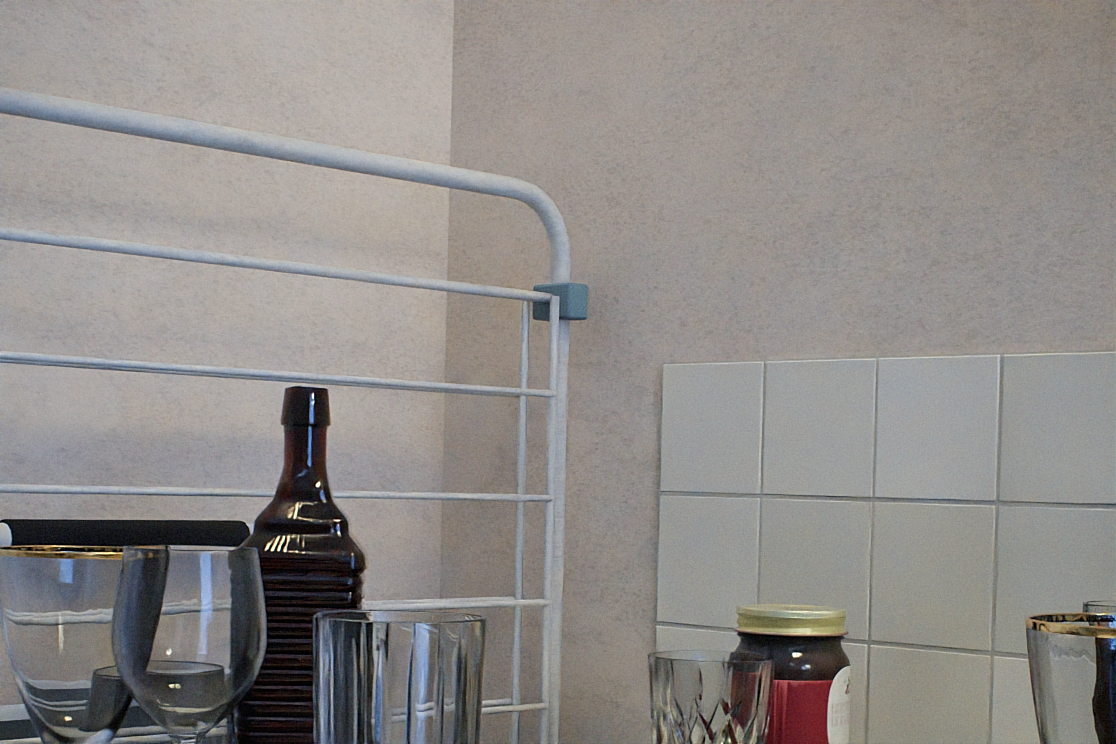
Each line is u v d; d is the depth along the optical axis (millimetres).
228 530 1522
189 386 1525
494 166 1669
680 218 1530
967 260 1355
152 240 1496
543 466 1632
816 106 1441
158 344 1504
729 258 1497
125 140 1476
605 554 1585
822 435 1433
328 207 1614
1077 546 1294
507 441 1660
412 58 1672
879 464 1400
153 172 1494
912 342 1386
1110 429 1278
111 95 1466
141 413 1495
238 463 1561
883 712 1398
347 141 1626
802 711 1297
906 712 1385
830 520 1429
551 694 1574
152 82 1490
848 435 1418
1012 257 1331
